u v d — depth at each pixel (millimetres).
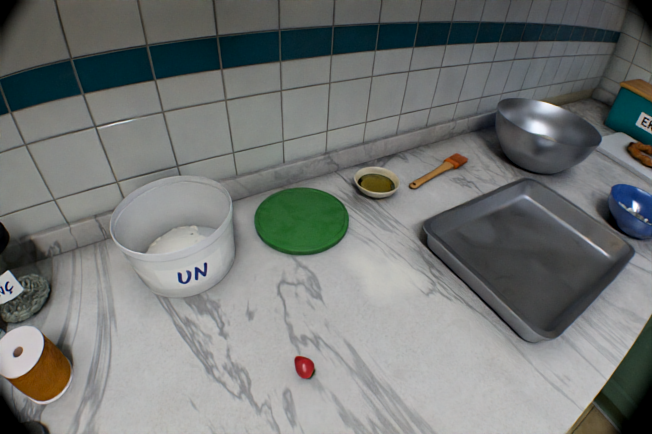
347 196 670
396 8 580
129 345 406
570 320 413
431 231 537
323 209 620
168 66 449
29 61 351
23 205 445
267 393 375
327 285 499
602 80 1244
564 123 818
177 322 438
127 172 509
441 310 474
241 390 376
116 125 459
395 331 446
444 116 840
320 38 543
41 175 438
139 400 355
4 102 358
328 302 476
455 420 358
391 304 479
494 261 548
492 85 868
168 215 545
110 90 427
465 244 576
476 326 455
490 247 573
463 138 895
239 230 580
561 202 629
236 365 399
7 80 346
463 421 357
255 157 620
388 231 597
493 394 381
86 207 504
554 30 865
